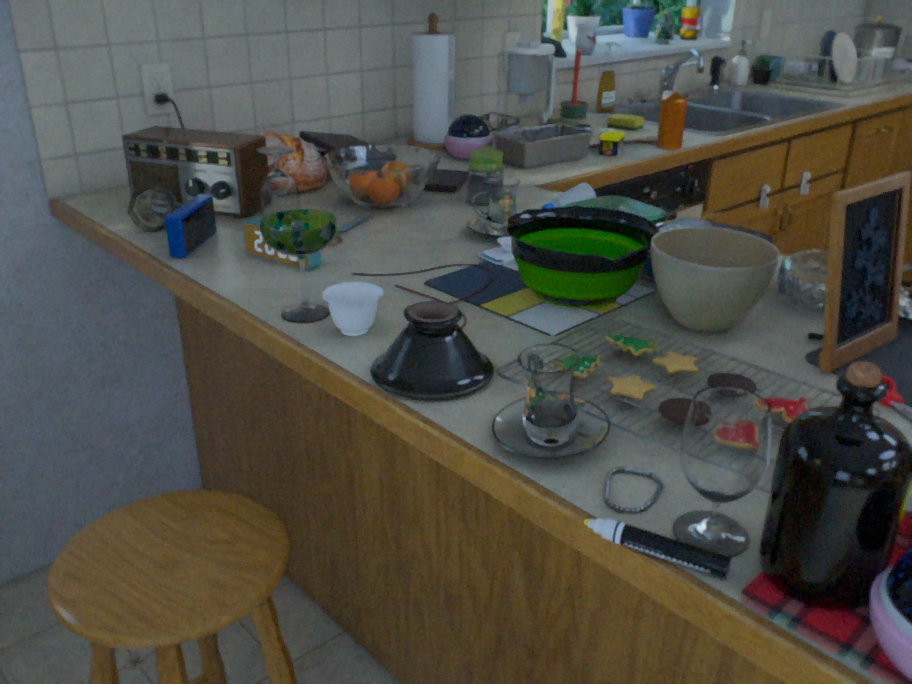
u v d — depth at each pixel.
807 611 0.743
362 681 1.838
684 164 2.432
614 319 1.277
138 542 1.274
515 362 1.146
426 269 1.495
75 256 1.966
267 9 2.076
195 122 2.047
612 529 0.821
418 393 1.075
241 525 1.309
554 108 2.868
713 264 1.348
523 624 1.427
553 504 0.887
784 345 1.234
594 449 0.981
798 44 3.788
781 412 1.016
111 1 1.834
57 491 2.123
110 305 2.060
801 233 3.053
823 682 0.695
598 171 2.137
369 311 1.229
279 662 1.345
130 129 1.949
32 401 2.008
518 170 2.141
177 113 1.919
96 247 1.992
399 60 2.384
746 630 0.740
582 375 1.092
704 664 1.141
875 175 3.322
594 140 2.461
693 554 0.787
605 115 2.793
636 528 0.817
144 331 2.141
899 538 0.835
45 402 2.030
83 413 2.103
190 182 1.737
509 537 1.387
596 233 1.465
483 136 2.216
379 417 1.096
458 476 1.447
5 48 1.736
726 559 0.778
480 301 1.367
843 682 0.681
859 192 1.097
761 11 3.509
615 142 2.269
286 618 2.005
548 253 1.278
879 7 4.046
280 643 1.341
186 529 1.304
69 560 1.231
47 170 1.858
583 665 1.337
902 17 3.985
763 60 3.372
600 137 2.279
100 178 1.939
